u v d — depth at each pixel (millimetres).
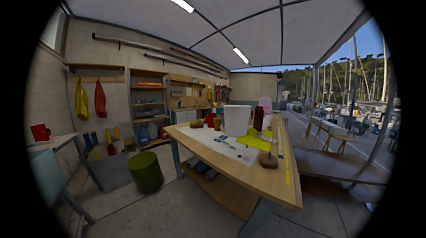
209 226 494
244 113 630
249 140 613
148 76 1767
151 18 1084
